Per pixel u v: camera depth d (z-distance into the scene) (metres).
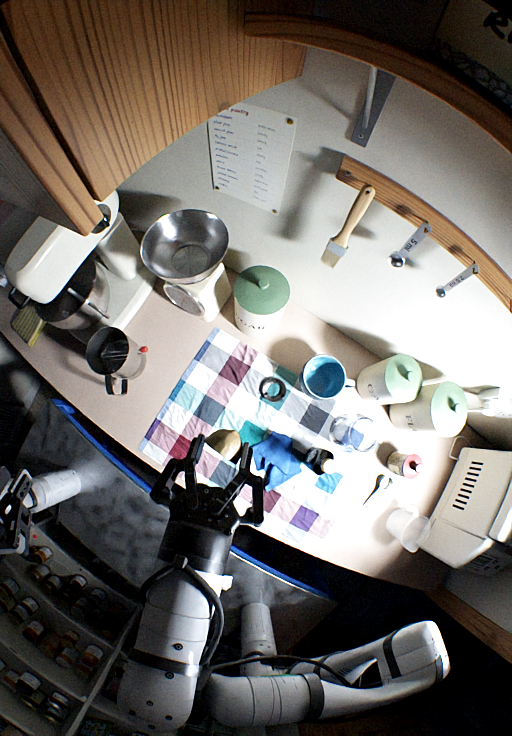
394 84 0.123
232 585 0.602
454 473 0.609
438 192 0.214
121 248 0.568
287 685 0.124
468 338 0.392
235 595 0.595
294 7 0.059
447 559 0.432
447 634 1.167
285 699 0.105
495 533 0.346
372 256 0.393
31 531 0.928
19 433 1.467
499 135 0.054
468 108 0.054
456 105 0.058
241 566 0.615
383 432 0.660
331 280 0.527
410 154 0.194
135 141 0.104
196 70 0.087
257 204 0.429
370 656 0.174
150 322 0.697
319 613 0.582
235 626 0.570
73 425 0.675
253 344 0.693
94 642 0.566
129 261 0.627
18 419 1.424
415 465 0.538
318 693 0.109
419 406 0.531
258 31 0.064
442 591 0.536
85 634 0.572
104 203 0.421
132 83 0.069
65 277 0.448
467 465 0.574
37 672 0.234
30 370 1.392
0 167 0.072
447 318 0.394
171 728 0.060
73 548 1.278
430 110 0.127
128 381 0.668
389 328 0.549
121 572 0.594
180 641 0.143
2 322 0.689
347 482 0.635
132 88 0.072
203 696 0.118
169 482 0.288
